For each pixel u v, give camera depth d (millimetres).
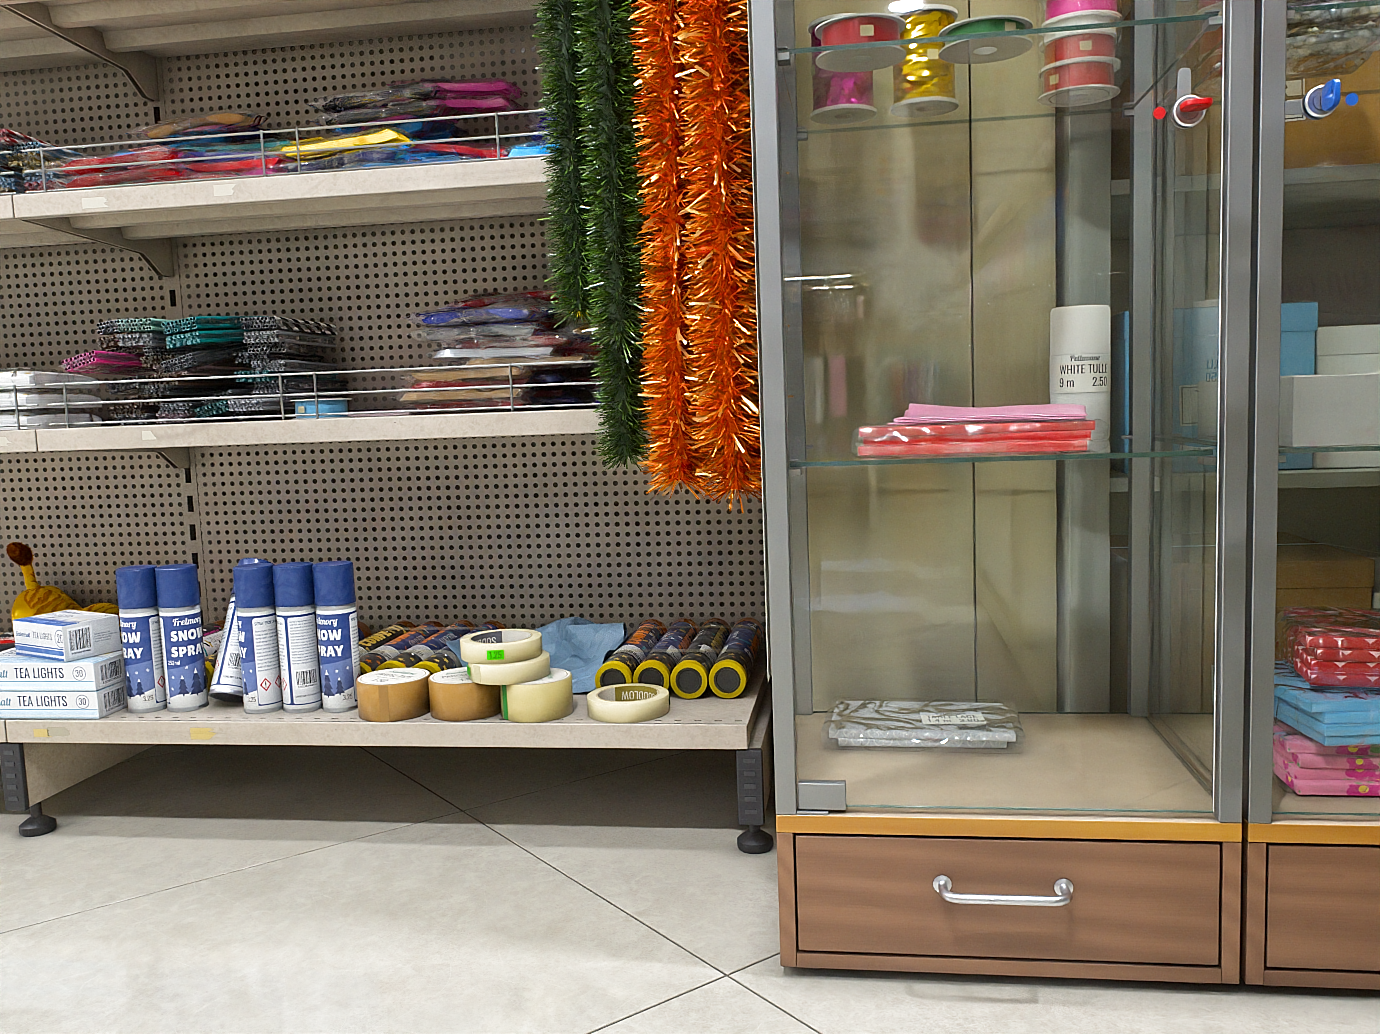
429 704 1466
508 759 1807
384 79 1801
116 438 1557
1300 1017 993
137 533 2030
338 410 1634
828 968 1109
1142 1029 984
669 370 1263
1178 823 1020
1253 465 978
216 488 1922
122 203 1516
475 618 1880
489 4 1633
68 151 1716
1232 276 962
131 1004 1089
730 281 1149
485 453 1846
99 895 1344
